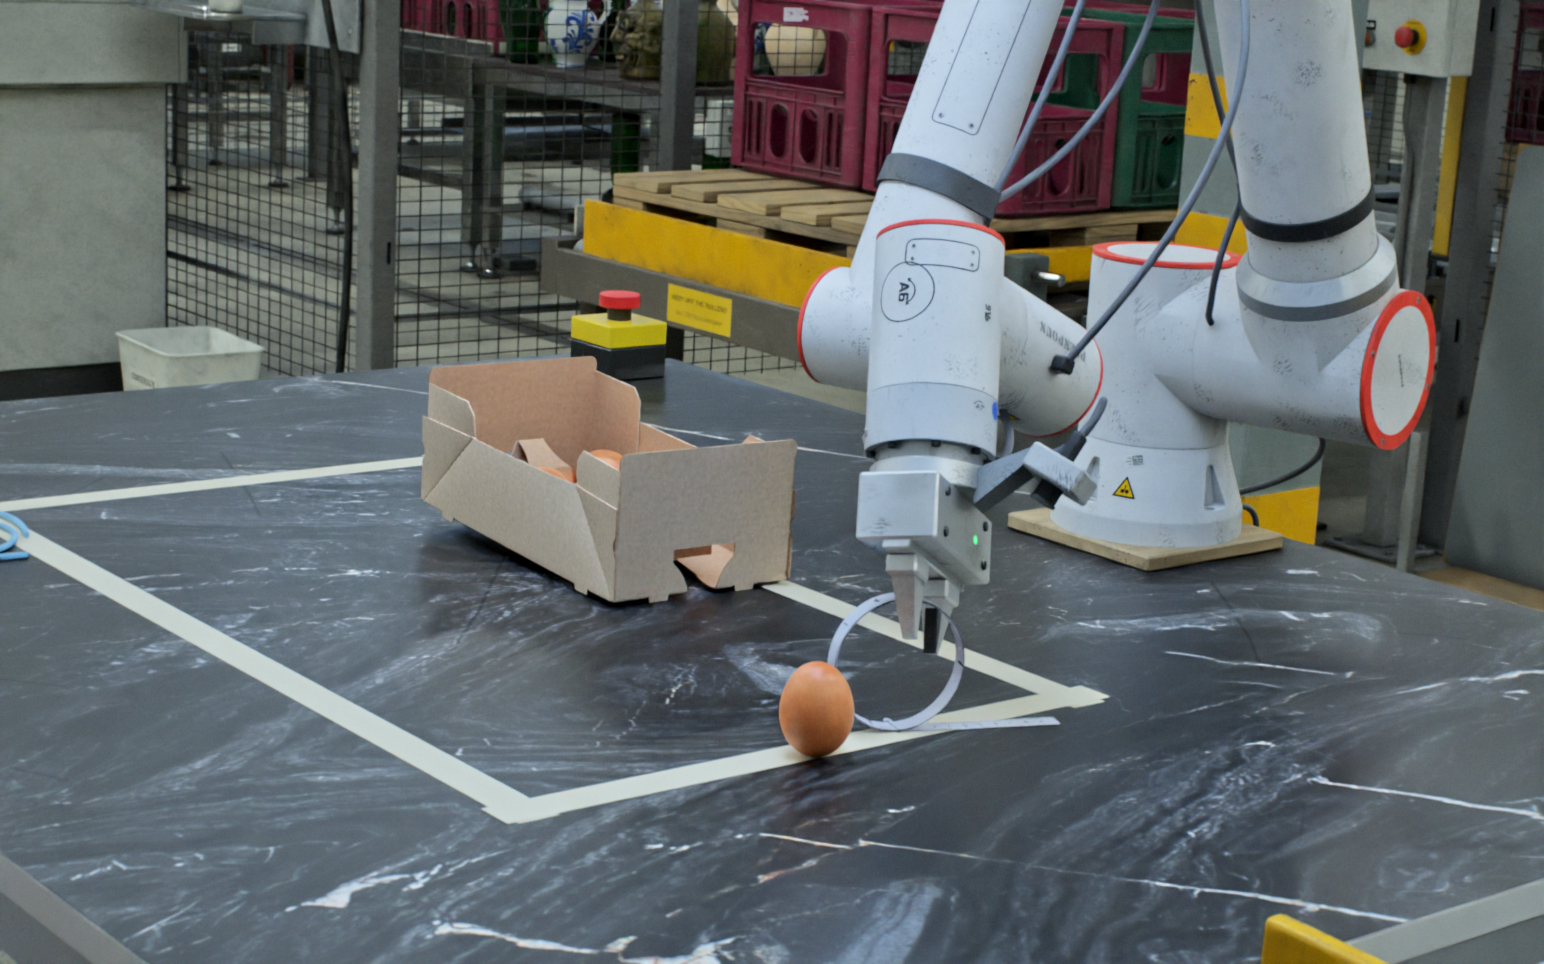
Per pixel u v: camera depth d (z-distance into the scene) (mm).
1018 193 4970
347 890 1318
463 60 8053
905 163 1766
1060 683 1722
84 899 1289
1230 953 1302
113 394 2428
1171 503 2035
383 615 1787
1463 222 5257
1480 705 1725
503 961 1245
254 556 1914
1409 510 5046
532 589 1870
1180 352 2001
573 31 7719
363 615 1784
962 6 1785
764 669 1716
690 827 1430
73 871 1322
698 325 5114
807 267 4875
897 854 1408
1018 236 5878
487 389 2043
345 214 5533
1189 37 5207
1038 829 1456
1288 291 1910
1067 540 2069
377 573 1888
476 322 7356
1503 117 5213
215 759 1493
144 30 5821
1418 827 1493
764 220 5019
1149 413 2031
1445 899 1388
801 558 1994
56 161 5876
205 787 1448
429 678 1658
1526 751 1637
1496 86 5178
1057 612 1887
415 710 1596
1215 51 3912
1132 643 1821
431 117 12716
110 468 2150
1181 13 5725
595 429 2105
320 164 10150
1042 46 1795
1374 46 5106
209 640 1710
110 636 1707
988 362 1606
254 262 8161
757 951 1272
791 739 1538
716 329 5071
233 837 1379
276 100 9834
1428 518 5401
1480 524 5114
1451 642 1868
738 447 1863
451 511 2001
